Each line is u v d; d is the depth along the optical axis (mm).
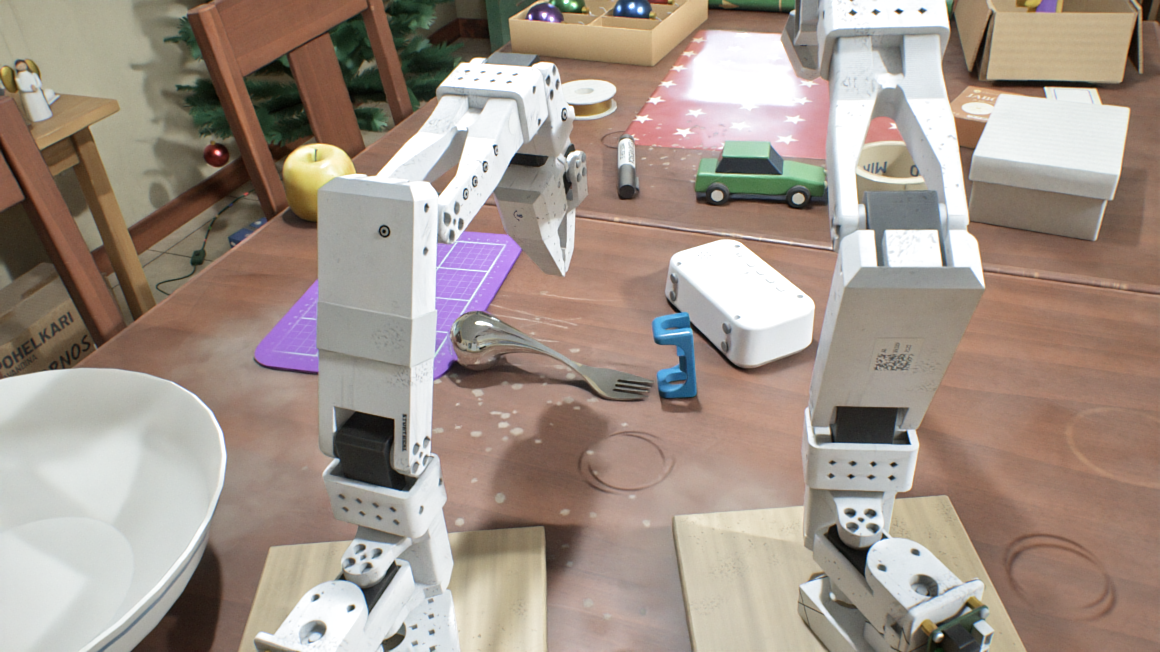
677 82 1262
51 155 1957
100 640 468
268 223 1003
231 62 1215
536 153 584
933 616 433
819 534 496
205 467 607
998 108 951
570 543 605
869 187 897
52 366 2049
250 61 1252
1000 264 842
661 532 608
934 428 671
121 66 2429
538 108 539
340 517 495
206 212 2755
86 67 2334
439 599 535
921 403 449
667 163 1058
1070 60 1140
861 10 428
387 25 1516
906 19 422
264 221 2529
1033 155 859
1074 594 547
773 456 659
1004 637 507
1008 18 1145
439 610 528
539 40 1375
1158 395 684
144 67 2496
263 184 1284
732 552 568
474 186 481
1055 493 613
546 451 679
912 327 390
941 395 700
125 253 2159
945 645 430
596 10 1473
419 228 436
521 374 756
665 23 1329
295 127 2266
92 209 2096
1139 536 579
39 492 648
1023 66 1155
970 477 630
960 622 431
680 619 551
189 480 623
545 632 532
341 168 972
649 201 986
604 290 850
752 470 649
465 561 576
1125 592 546
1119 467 628
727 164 952
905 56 421
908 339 398
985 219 900
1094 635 524
